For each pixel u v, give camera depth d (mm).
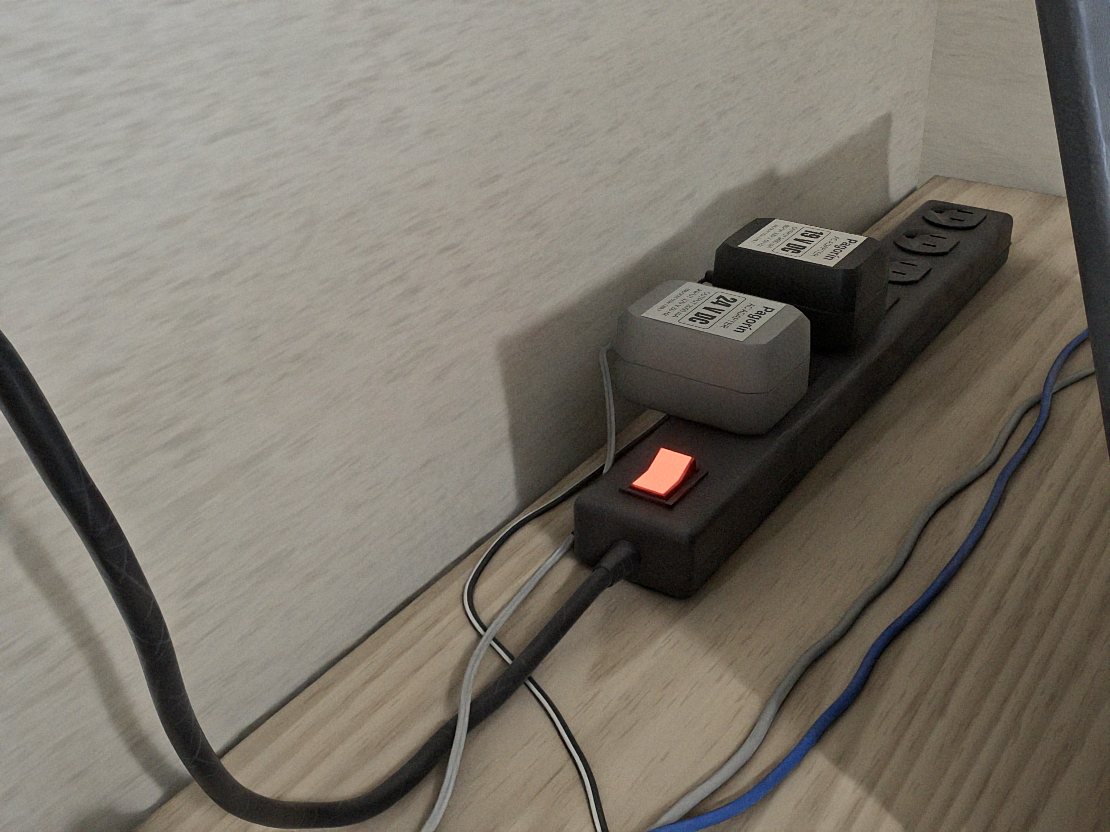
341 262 429
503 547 512
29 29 315
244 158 382
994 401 601
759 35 637
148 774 415
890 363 601
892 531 514
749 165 665
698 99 602
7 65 313
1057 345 648
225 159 377
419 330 473
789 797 396
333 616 474
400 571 502
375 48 416
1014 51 820
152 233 362
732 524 491
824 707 430
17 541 351
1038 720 422
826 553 503
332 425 446
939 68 850
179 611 408
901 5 782
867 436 577
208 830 390
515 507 560
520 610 477
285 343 417
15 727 366
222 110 371
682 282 550
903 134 843
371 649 460
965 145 862
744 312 523
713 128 622
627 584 489
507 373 528
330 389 441
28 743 372
